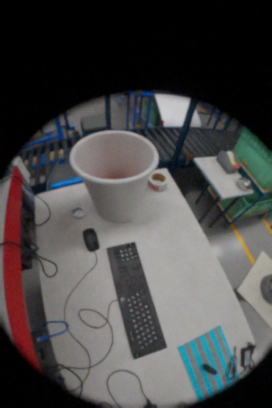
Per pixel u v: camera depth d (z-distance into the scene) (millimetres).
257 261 744
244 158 1229
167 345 493
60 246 586
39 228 605
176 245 648
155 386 436
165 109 1633
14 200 447
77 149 440
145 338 478
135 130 1572
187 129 1098
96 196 489
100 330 488
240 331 534
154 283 573
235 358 492
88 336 476
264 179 1119
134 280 549
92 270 564
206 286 591
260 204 1486
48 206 636
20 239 456
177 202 743
